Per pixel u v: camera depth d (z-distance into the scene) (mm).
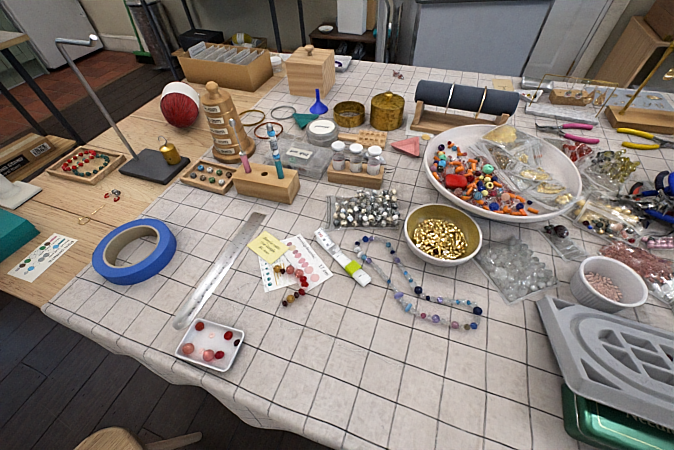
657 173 550
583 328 335
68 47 2892
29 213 546
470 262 440
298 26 2368
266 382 345
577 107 709
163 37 2609
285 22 2380
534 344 361
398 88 807
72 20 2871
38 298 430
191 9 2575
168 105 655
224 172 592
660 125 617
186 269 451
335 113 679
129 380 1046
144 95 2484
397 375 345
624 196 494
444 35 1009
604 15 1726
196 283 435
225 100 542
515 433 305
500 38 1011
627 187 529
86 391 1026
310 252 461
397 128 680
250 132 693
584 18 1765
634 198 494
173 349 374
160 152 636
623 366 292
